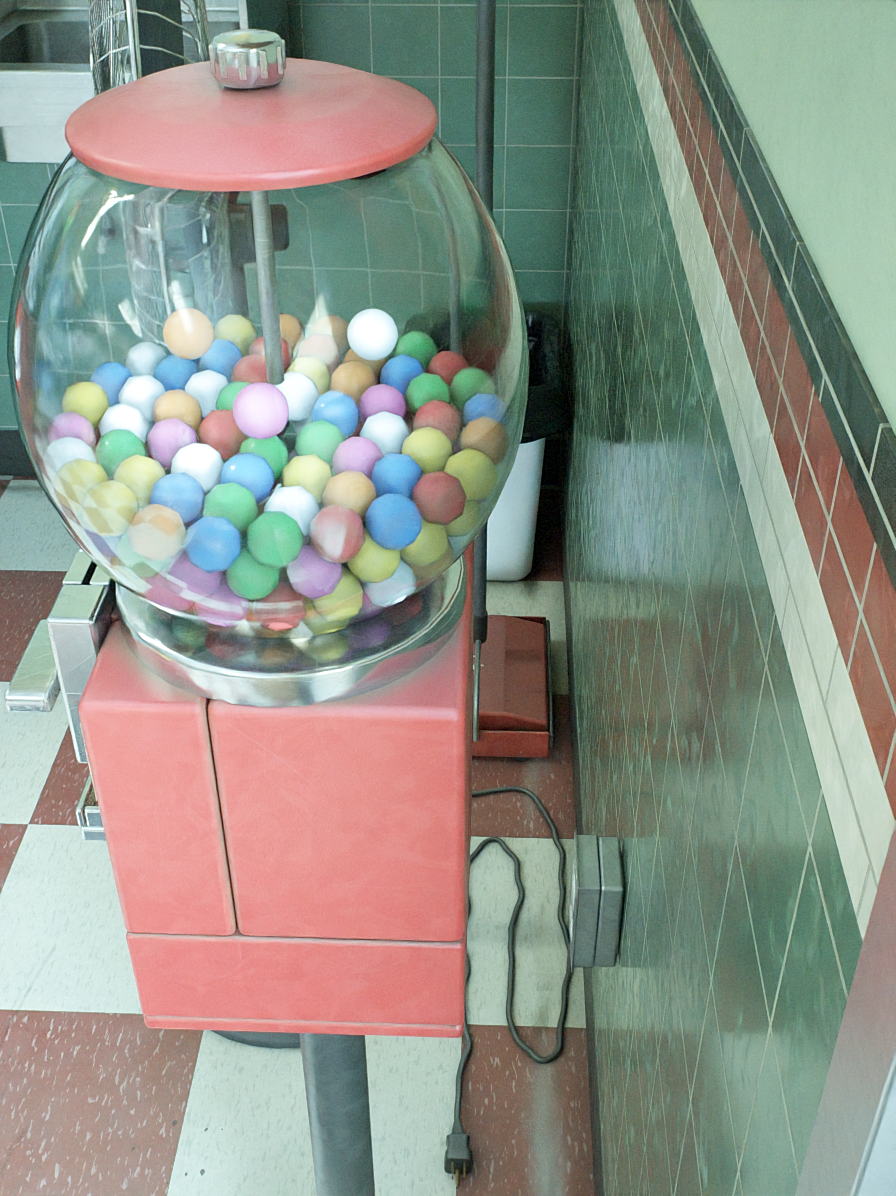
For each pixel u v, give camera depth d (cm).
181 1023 75.2
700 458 79.1
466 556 71.7
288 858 67.1
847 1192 43.1
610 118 151.4
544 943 168.7
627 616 120.4
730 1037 65.6
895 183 41.6
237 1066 154.5
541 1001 161.6
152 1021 75.3
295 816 65.4
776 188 59.2
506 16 209.7
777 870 55.7
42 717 204.2
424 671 63.6
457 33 211.5
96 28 93.6
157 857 67.4
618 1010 121.2
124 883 68.7
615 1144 121.4
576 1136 147.2
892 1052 38.6
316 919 69.7
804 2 54.9
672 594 90.3
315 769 63.5
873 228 44.0
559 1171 143.8
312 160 49.3
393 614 63.7
